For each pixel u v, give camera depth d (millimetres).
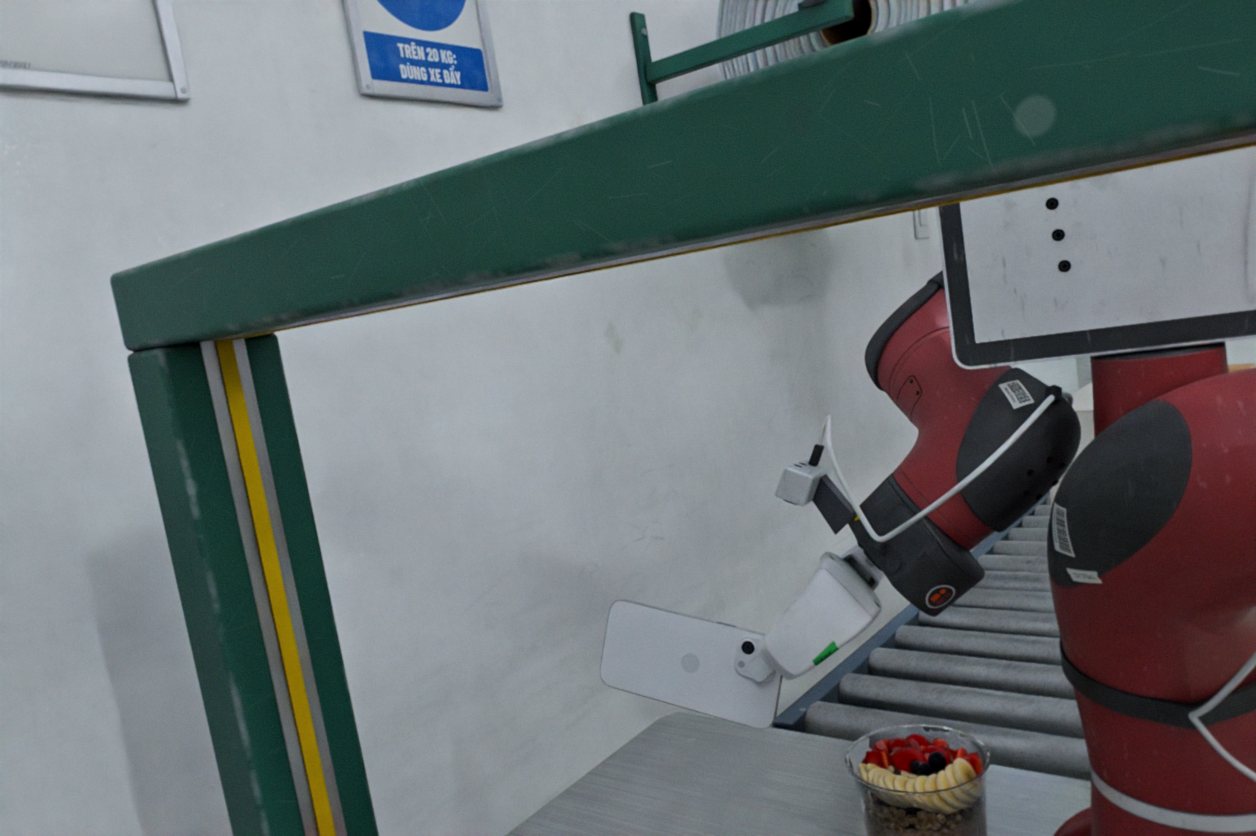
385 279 475
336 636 718
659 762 1004
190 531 644
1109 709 646
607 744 1288
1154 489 542
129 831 797
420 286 461
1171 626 586
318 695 703
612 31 1377
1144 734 631
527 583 1183
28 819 739
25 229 758
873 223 2081
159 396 634
